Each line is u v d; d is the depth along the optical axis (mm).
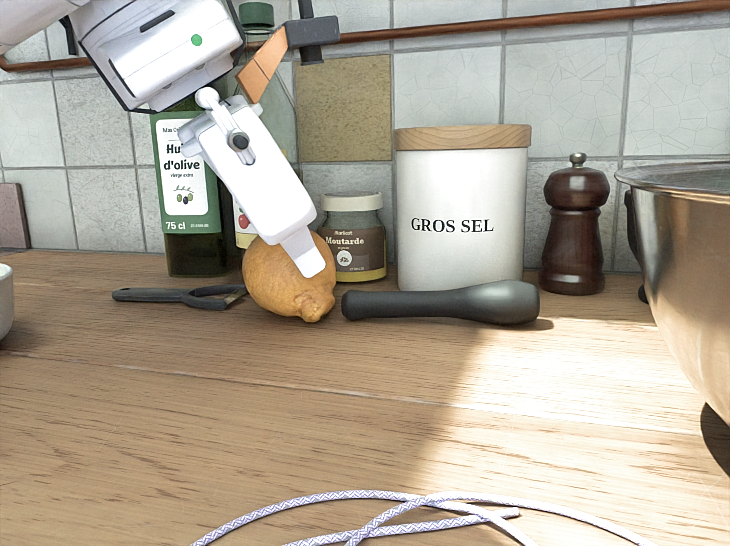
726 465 221
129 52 281
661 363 321
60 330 411
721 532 184
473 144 417
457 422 261
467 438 247
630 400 277
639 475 216
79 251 732
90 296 504
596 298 453
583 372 312
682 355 195
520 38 513
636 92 495
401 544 183
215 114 283
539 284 485
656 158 503
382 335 381
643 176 248
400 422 262
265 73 369
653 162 503
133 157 674
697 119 485
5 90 709
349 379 312
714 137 484
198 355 354
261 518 198
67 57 669
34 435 260
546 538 184
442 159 426
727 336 163
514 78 523
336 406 280
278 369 328
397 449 239
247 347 365
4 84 708
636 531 186
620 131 506
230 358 347
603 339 361
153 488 217
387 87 561
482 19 520
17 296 511
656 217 186
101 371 333
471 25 507
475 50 528
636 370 312
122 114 664
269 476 223
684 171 273
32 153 719
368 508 201
